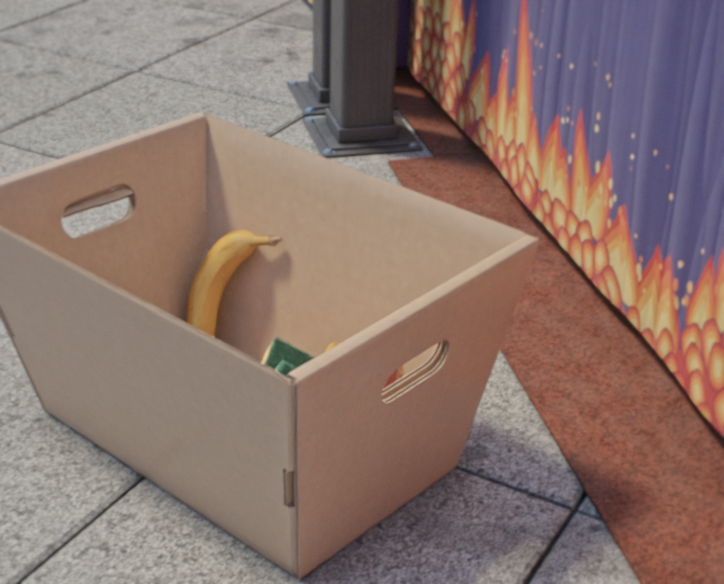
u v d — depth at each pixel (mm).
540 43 1597
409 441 1121
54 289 1122
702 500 1191
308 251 1317
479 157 1926
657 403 1336
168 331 1007
